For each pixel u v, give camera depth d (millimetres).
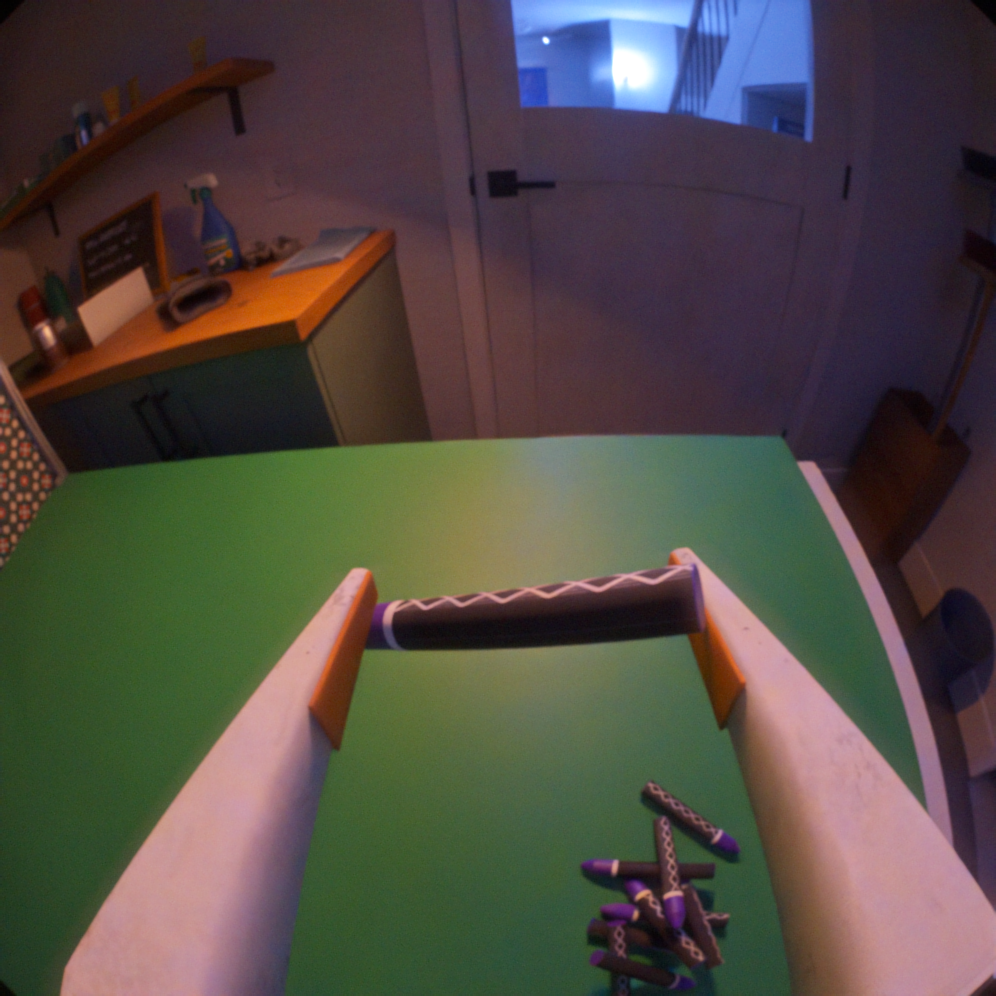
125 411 679
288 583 435
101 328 719
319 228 911
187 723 323
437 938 208
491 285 1020
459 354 1163
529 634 83
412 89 676
